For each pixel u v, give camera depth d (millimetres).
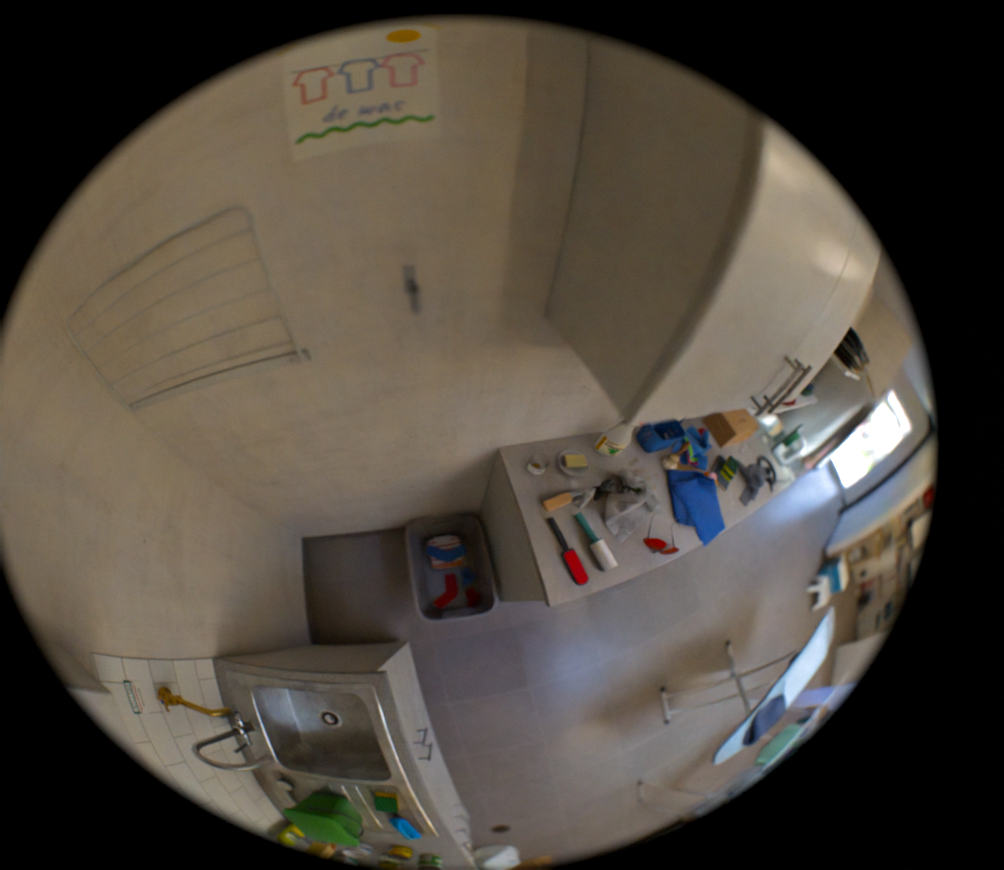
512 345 622
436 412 786
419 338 560
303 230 307
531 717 1004
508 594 1200
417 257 403
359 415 731
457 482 1222
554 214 352
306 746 441
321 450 831
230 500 952
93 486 295
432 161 251
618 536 811
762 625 1086
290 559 1344
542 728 946
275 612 1006
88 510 262
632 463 982
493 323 559
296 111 107
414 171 263
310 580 1474
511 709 1047
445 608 1432
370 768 377
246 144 128
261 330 443
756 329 221
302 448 801
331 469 938
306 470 913
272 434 714
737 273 151
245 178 184
